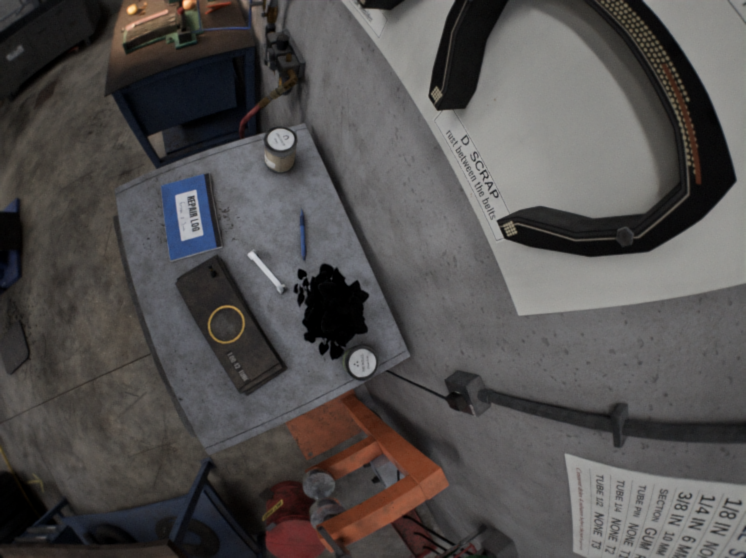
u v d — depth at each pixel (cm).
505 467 56.3
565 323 31.8
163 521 95.5
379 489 159.1
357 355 67.4
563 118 20.9
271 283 68.1
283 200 72.5
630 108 14.5
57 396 103.4
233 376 58.8
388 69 42.1
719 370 11.7
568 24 14.8
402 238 62.4
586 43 14.6
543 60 19.4
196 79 100.3
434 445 97.4
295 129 77.1
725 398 10.2
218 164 68.5
